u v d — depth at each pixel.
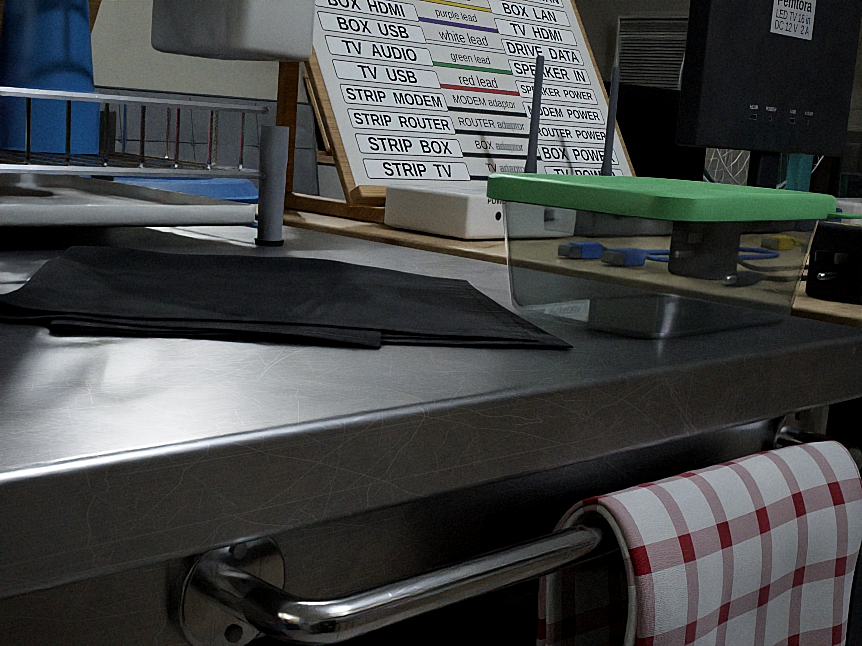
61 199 0.876
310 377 0.436
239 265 0.676
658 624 0.459
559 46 1.359
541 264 0.871
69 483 0.316
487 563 0.412
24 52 0.847
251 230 0.943
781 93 1.666
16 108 0.848
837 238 0.766
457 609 1.593
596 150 1.334
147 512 0.335
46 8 0.846
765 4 1.600
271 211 0.839
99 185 0.967
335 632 0.364
